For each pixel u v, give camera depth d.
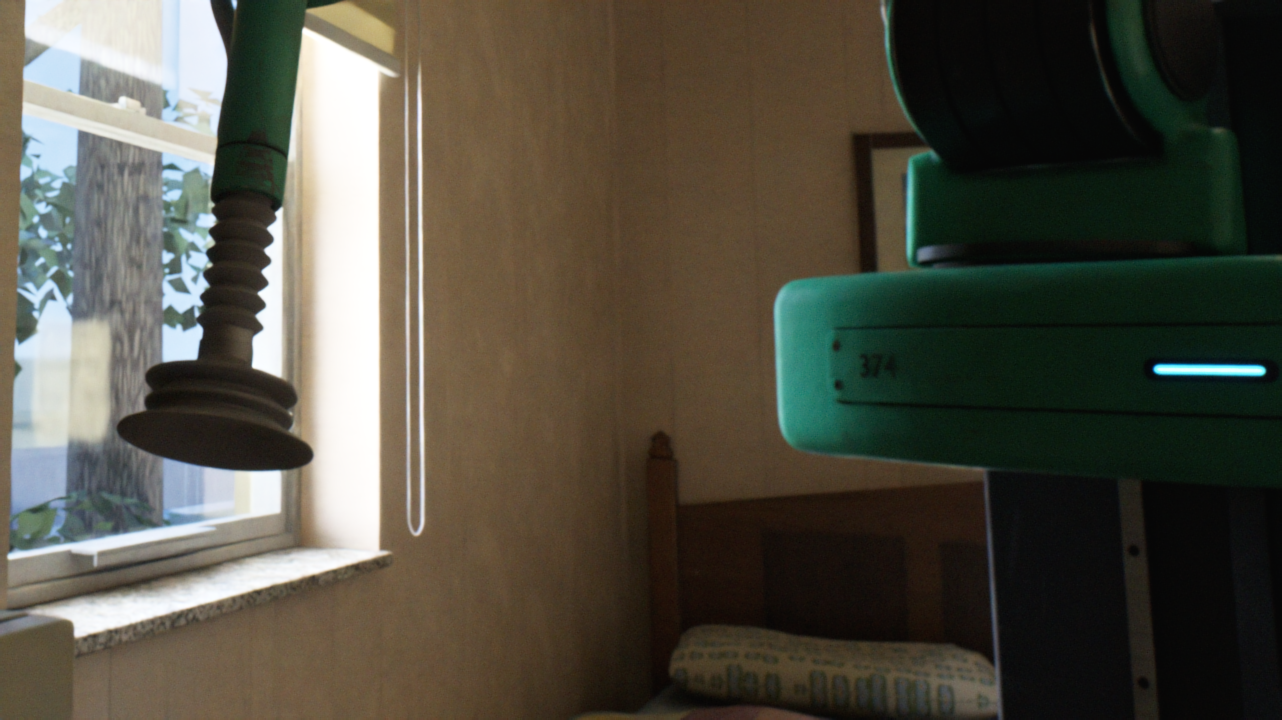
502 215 3.033
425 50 2.681
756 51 3.792
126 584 1.932
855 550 3.483
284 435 0.376
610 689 3.582
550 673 3.145
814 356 0.740
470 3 2.929
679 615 3.630
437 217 2.685
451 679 2.609
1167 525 0.782
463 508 2.717
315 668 2.119
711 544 3.620
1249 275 0.577
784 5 3.779
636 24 3.928
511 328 3.042
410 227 2.560
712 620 3.594
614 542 3.700
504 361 2.987
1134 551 0.790
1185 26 0.694
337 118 2.483
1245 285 0.577
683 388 3.749
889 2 0.760
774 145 3.741
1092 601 0.810
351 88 2.480
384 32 2.447
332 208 2.464
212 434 0.394
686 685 3.171
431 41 2.712
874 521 3.479
